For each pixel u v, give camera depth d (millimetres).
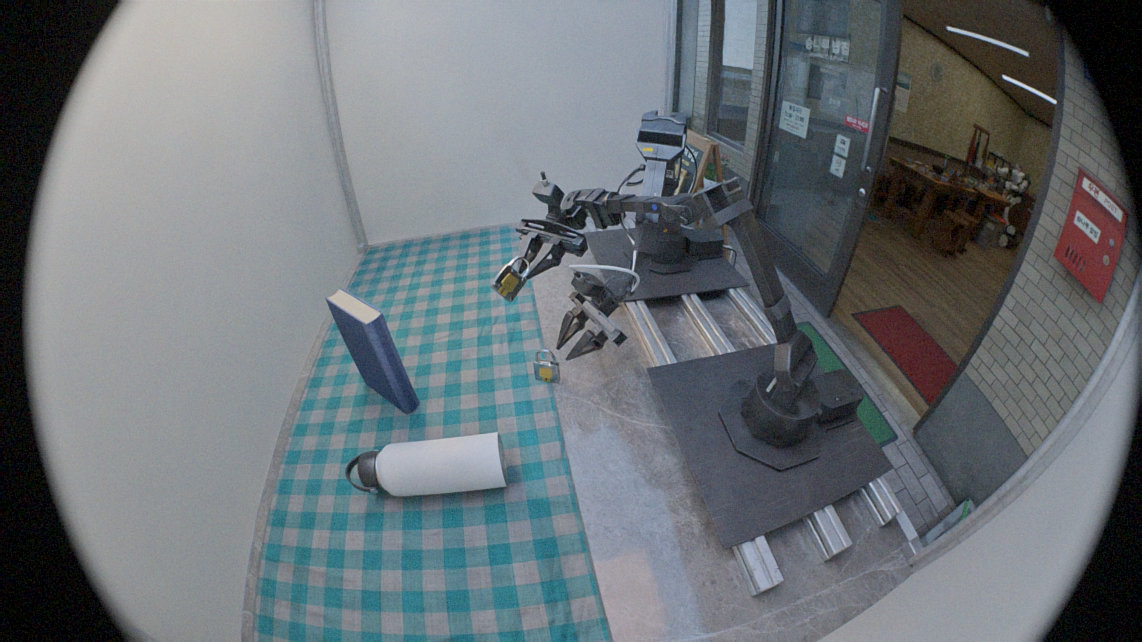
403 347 867
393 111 1048
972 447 973
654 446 663
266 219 672
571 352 749
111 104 156
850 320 2043
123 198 237
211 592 281
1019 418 745
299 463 592
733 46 2780
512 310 977
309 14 711
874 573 413
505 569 484
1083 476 72
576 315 767
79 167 126
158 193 318
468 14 914
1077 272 438
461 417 712
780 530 513
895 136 3491
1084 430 125
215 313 485
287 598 379
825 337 1927
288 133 740
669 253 1027
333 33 821
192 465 355
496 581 468
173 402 345
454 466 539
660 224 1028
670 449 657
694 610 427
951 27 1931
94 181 166
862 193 1590
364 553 476
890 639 162
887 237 3079
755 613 410
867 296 2249
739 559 474
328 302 627
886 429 1395
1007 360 828
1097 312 380
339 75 916
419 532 521
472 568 482
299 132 799
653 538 526
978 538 241
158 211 324
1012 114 3225
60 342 119
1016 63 1556
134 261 277
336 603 398
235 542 395
